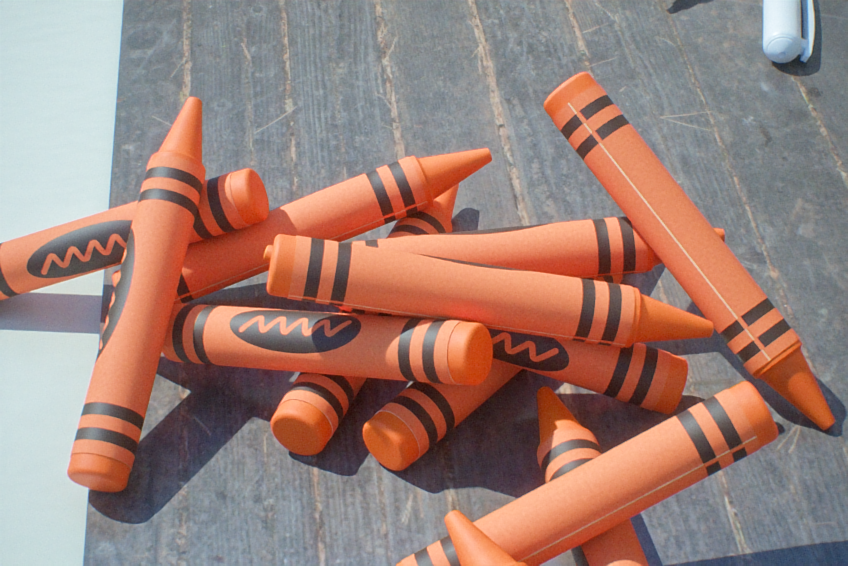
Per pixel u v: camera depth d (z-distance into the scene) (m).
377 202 0.428
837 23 0.523
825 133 0.480
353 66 0.517
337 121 0.495
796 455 0.386
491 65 0.514
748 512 0.374
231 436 0.399
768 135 0.480
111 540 0.376
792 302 0.426
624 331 0.377
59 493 0.391
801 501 0.376
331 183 0.472
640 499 0.345
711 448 0.344
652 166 0.397
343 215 0.427
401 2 0.544
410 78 0.510
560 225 0.409
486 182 0.469
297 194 0.469
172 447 0.397
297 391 0.390
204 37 0.533
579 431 0.376
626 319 0.377
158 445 0.398
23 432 0.407
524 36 0.525
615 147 0.397
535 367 0.389
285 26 0.536
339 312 0.413
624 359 0.387
